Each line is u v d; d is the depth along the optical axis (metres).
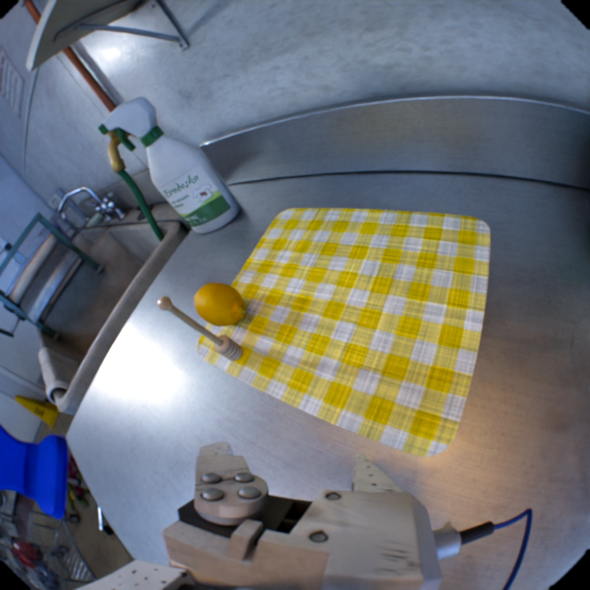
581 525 0.056
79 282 0.872
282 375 0.250
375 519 0.051
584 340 0.139
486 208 0.254
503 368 0.169
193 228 0.473
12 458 0.774
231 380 0.273
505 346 0.176
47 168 1.065
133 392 0.325
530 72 0.153
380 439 0.182
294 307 0.291
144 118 0.309
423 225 0.278
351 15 0.203
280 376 0.250
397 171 0.352
